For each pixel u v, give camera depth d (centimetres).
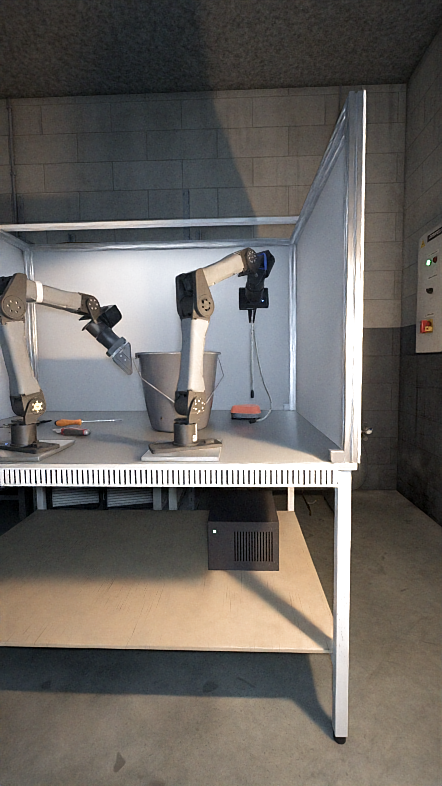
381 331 251.9
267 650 90.3
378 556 172.6
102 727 92.9
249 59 218.7
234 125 244.8
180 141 246.9
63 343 175.9
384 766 83.2
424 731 91.0
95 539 147.2
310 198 119.2
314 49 212.2
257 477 79.8
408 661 112.2
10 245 160.9
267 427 127.3
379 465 259.1
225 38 204.3
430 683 104.5
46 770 83.2
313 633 94.9
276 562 123.1
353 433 81.2
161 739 89.8
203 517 167.0
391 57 218.4
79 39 203.9
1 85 236.7
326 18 193.1
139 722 94.1
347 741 88.8
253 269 104.8
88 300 107.9
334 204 99.4
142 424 136.6
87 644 92.2
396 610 135.1
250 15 190.9
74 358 176.2
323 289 113.2
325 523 208.4
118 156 249.0
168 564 128.3
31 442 95.2
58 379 177.4
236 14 190.3
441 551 176.4
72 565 128.4
